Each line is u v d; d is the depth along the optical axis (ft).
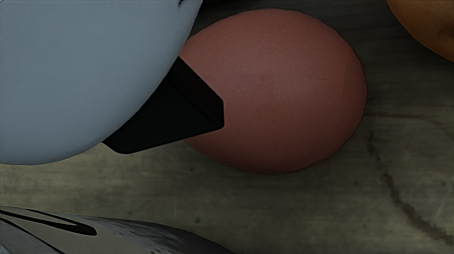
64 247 0.594
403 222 0.902
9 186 1.120
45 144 0.274
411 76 0.917
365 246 0.916
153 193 1.030
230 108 0.795
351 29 0.951
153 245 0.770
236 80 0.789
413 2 0.747
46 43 0.239
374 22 0.941
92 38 0.250
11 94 0.246
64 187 1.084
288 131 0.789
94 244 0.651
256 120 0.788
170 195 1.020
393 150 0.916
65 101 0.259
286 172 0.850
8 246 0.532
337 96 0.791
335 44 0.810
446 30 0.759
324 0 0.968
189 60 0.840
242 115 0.791
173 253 0.782
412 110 0.912
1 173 1.128
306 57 0.785
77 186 1.076
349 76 0.803
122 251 0.674
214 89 0.803
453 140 0.891
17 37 0.231
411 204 0.901
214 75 0.804
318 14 0.969
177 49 0.294
